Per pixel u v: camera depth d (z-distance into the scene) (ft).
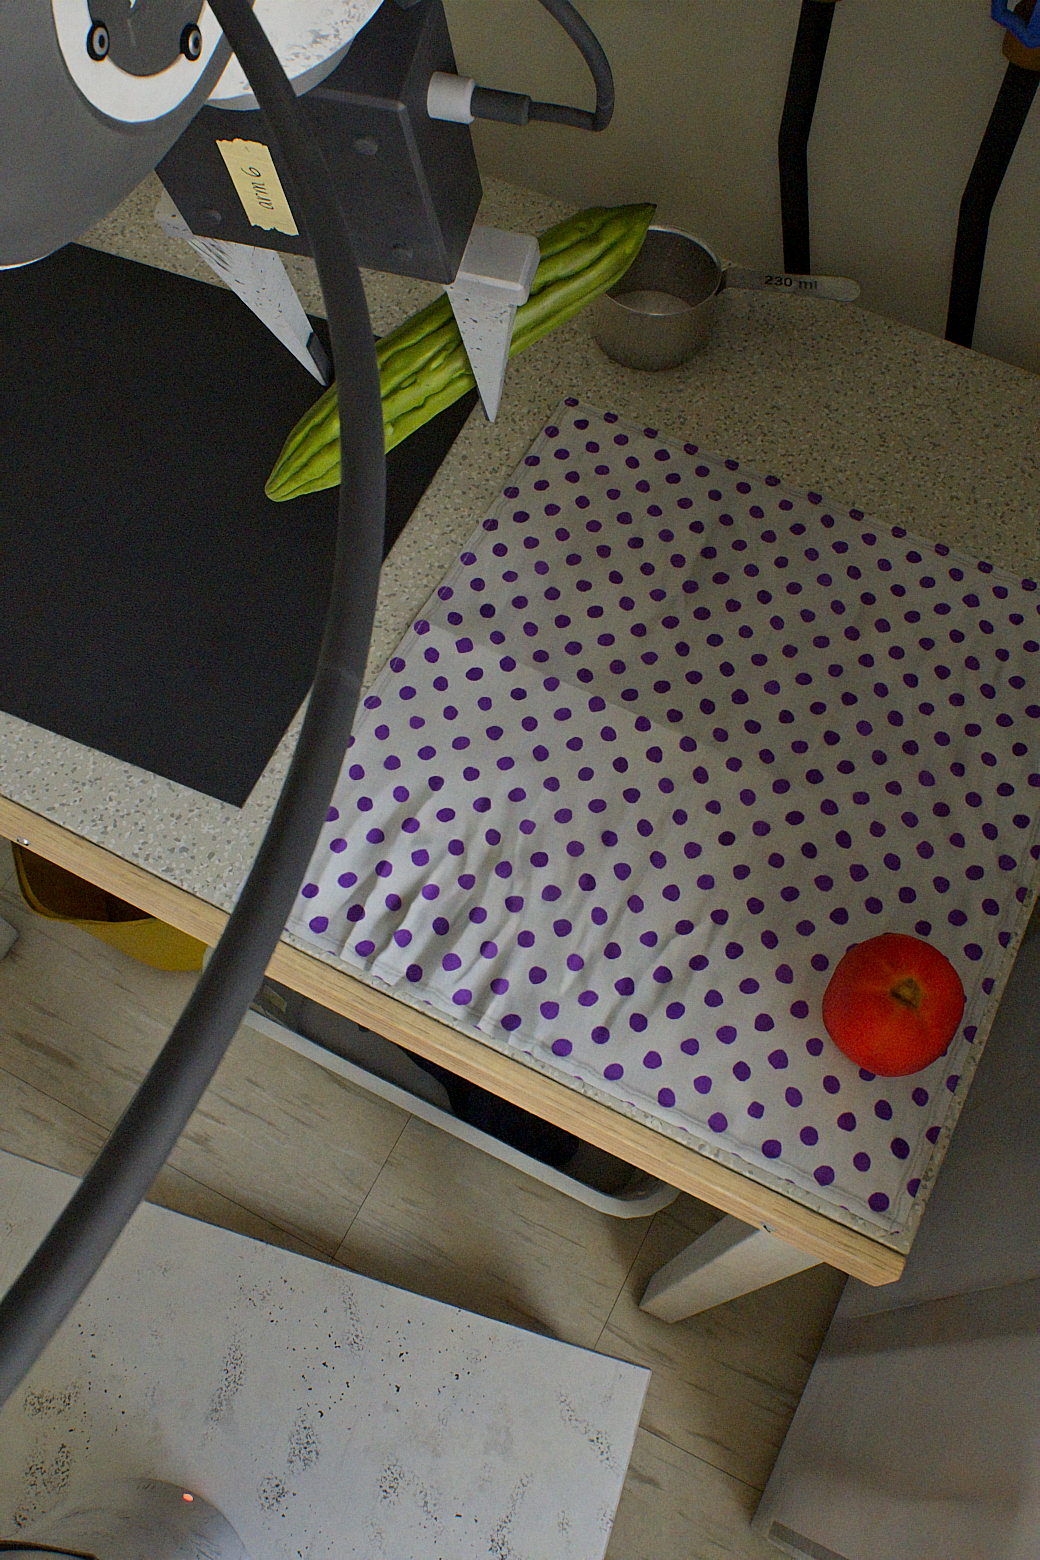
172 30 0.585
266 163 1.107
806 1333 4.481
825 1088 1.925
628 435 2.488
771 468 2.458
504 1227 4.636
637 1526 4.203
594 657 2.260
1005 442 2.496
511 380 2.553
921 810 2.133
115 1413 2.161
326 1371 2.197
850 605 2.314
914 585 2.335
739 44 2.542
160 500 2.404
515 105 1.017
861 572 2.347
